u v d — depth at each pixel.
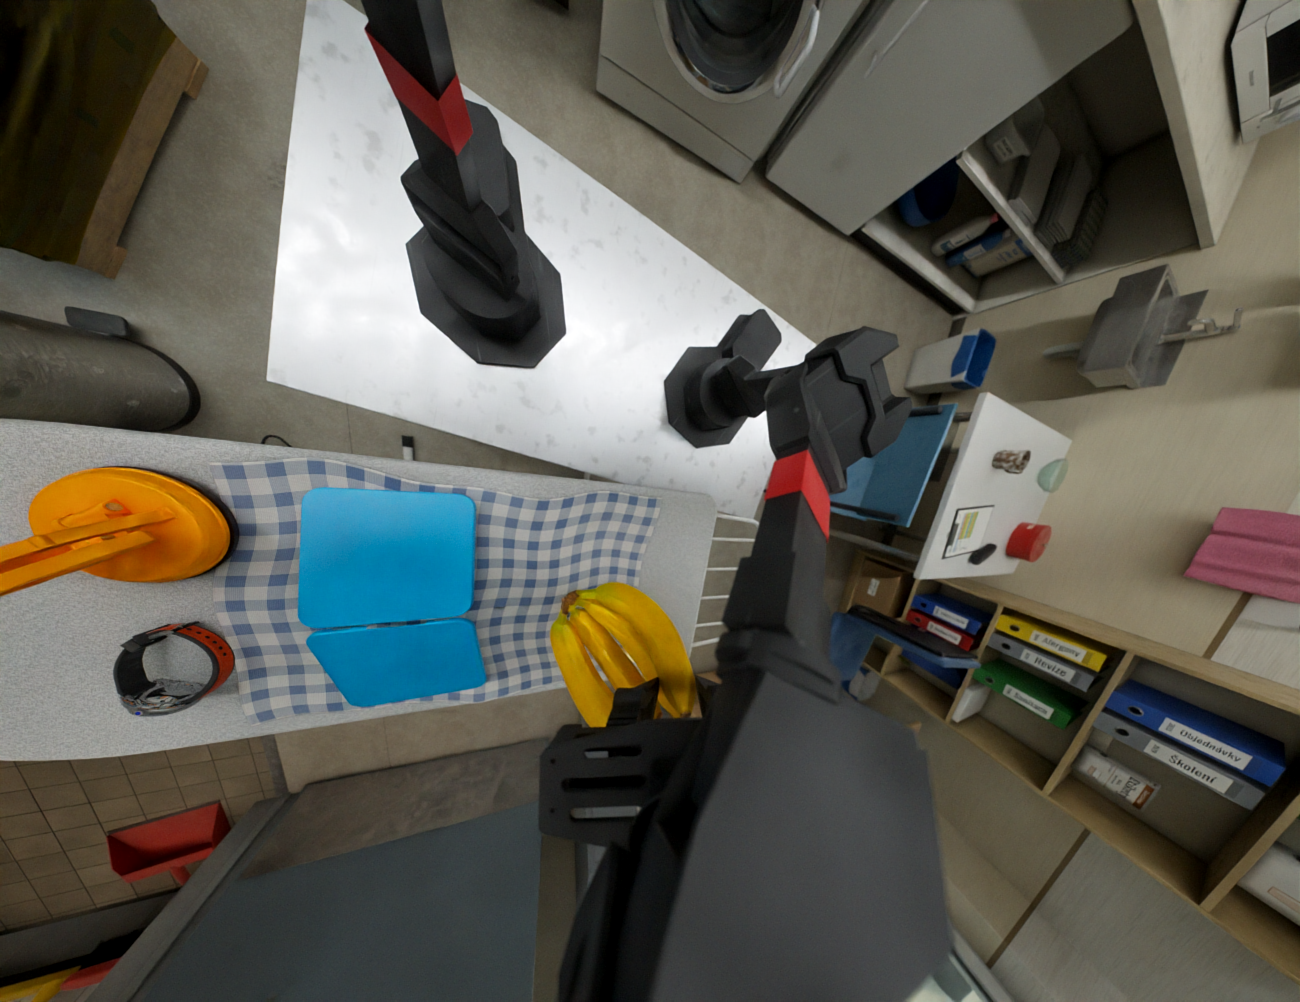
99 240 0.621
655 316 0.516
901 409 0.209
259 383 0.807
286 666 0.327
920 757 0.079
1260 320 0.972
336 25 0.307
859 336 0.181
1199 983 0.986
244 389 0.799
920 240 1.433
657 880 0.064
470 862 1.001
